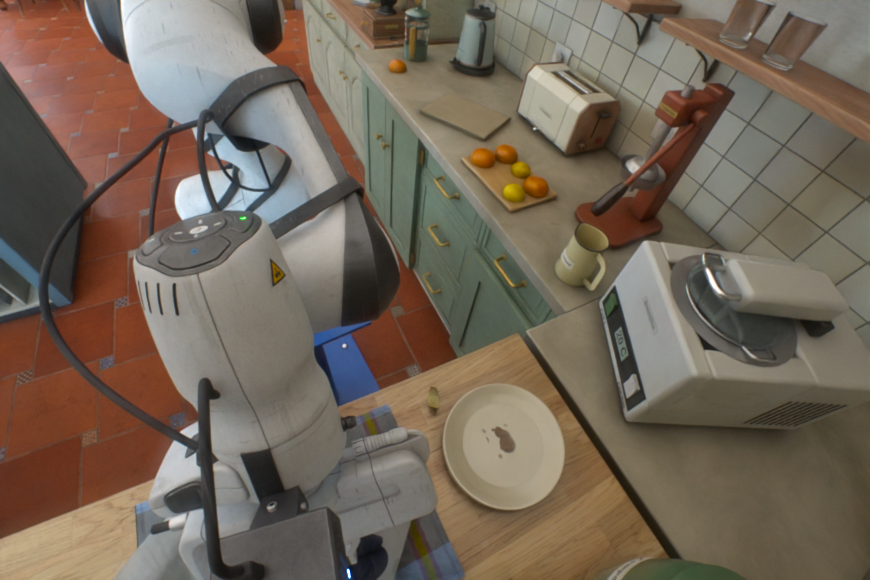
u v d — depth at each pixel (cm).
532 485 56.4
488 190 105.1
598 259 78.4
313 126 32.7
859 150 70.5
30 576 43.0
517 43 151.2
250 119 33.0
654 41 101.7
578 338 77.8
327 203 30.6
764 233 91.4
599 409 68.4
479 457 58.6
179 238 19.6
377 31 165.4
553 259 91.3
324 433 24.5
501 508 53.2
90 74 295.9
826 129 74.3
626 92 114.9
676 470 62.6
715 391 54.3
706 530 56.8
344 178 32.5
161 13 28.8
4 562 43.5
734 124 90.2
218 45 30.2
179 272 17.9
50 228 155.6
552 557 52.0
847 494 62.3
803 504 60.6
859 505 61.3
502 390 65.3
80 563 44.7
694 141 82.3
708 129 81.0
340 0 200.3
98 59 314.0
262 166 61.1
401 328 177.6
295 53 355.6
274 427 21.8
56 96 270.1
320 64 273.4
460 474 56.0
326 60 254.2
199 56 29.5
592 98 110.0
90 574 44.2
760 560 54.6
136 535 47.5
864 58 67.2
